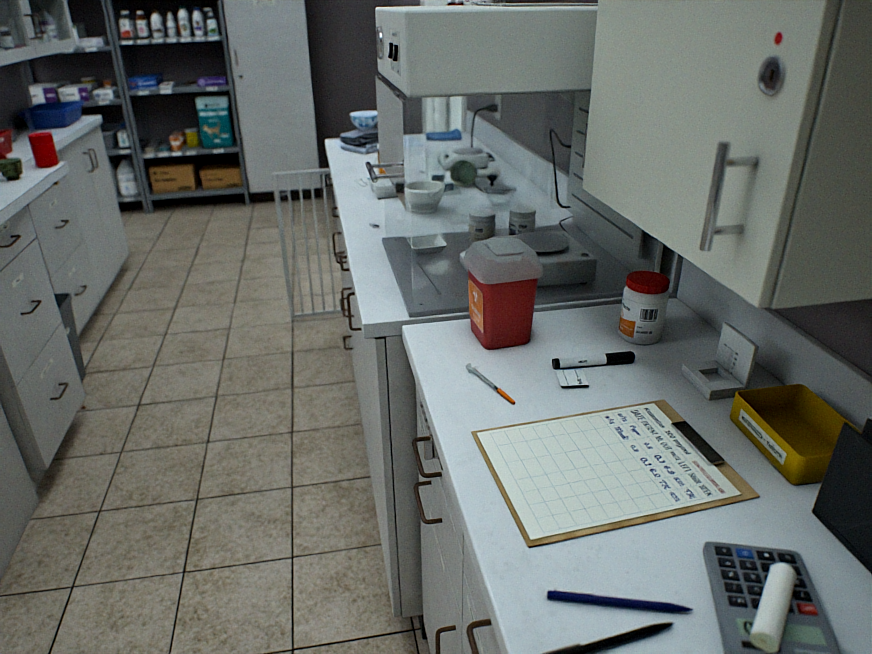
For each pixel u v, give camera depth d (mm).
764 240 616
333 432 2404
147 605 1714
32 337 2061
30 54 2719
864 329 828
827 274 632
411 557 1471
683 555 678
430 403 943
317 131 5282
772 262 614
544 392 964
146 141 5028
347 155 2414
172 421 2477
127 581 1787
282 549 1893
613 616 613
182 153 4748
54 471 2214
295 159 4945
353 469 2214
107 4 4215
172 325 3209
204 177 4914
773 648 547
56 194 2818
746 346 924
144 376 2777
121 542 1919
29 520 1999
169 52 4806
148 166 5153
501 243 1337
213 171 4906
